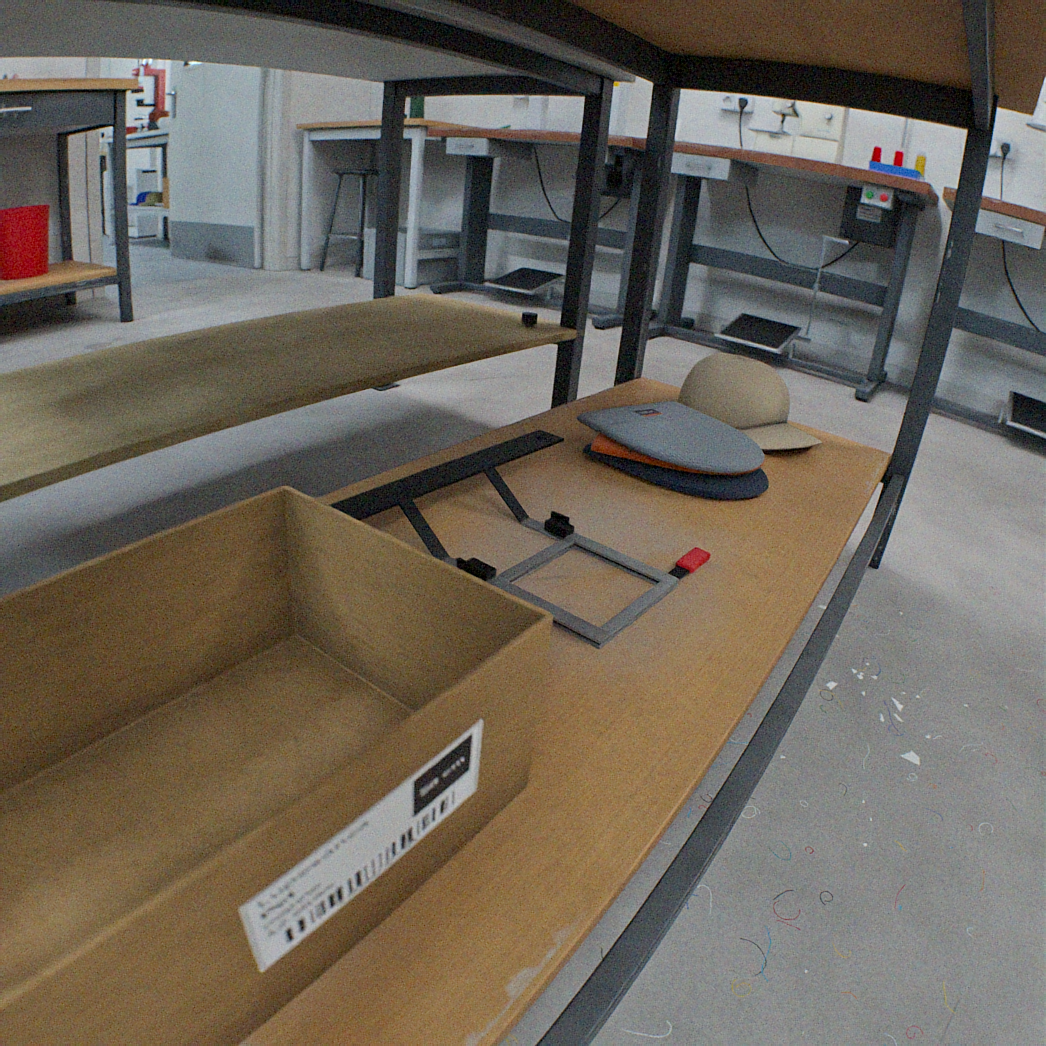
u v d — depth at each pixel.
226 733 0.436
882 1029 0.449
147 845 0.349
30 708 0.361
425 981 0.309
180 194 3.851
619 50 0.935
